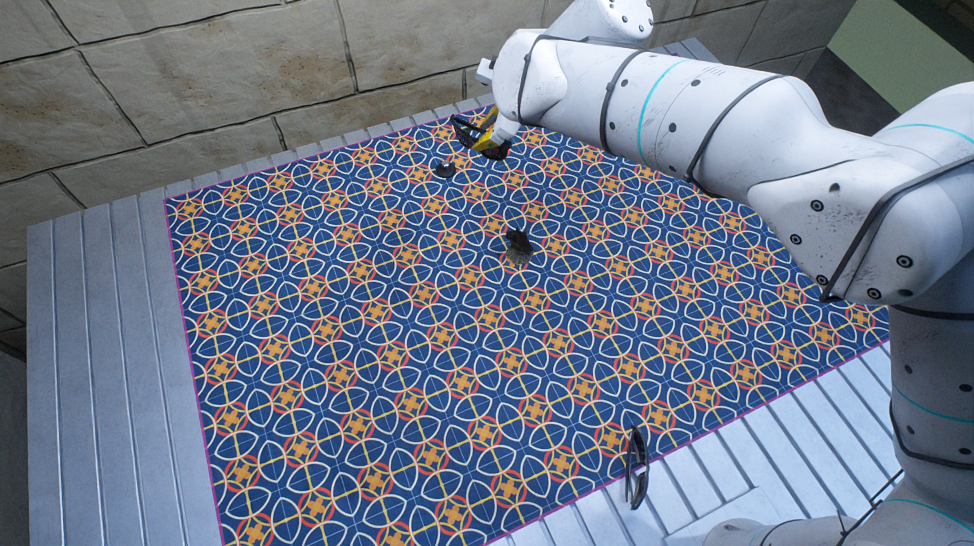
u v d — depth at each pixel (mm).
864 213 313
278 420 917
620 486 881
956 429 406
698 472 896
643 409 949
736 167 391
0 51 972
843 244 335
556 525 847
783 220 366
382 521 841
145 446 887
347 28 1213
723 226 1168
